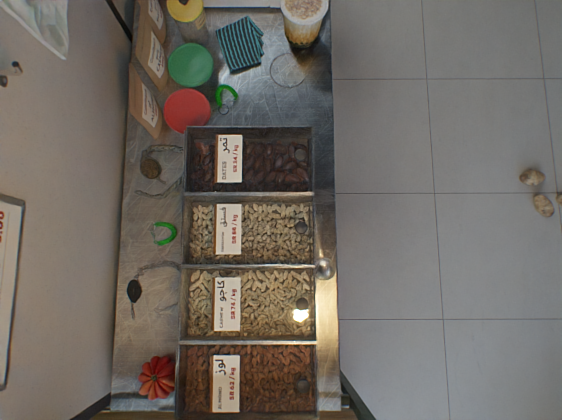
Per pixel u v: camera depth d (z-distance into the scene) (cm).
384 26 209.0
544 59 206.0
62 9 74.5
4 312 60.2
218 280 85.0
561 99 202.4
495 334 183.9
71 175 81.3
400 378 180.8
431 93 203.0
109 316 99.5
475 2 211.2
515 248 190.3
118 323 97.3
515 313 185.4
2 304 59.8
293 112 106.1
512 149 198.2
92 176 90.6
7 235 60.9
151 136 105.0
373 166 196.8
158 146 103.0
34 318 68.7
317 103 106.5
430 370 181.4
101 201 95.2
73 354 81.9
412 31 208.5
